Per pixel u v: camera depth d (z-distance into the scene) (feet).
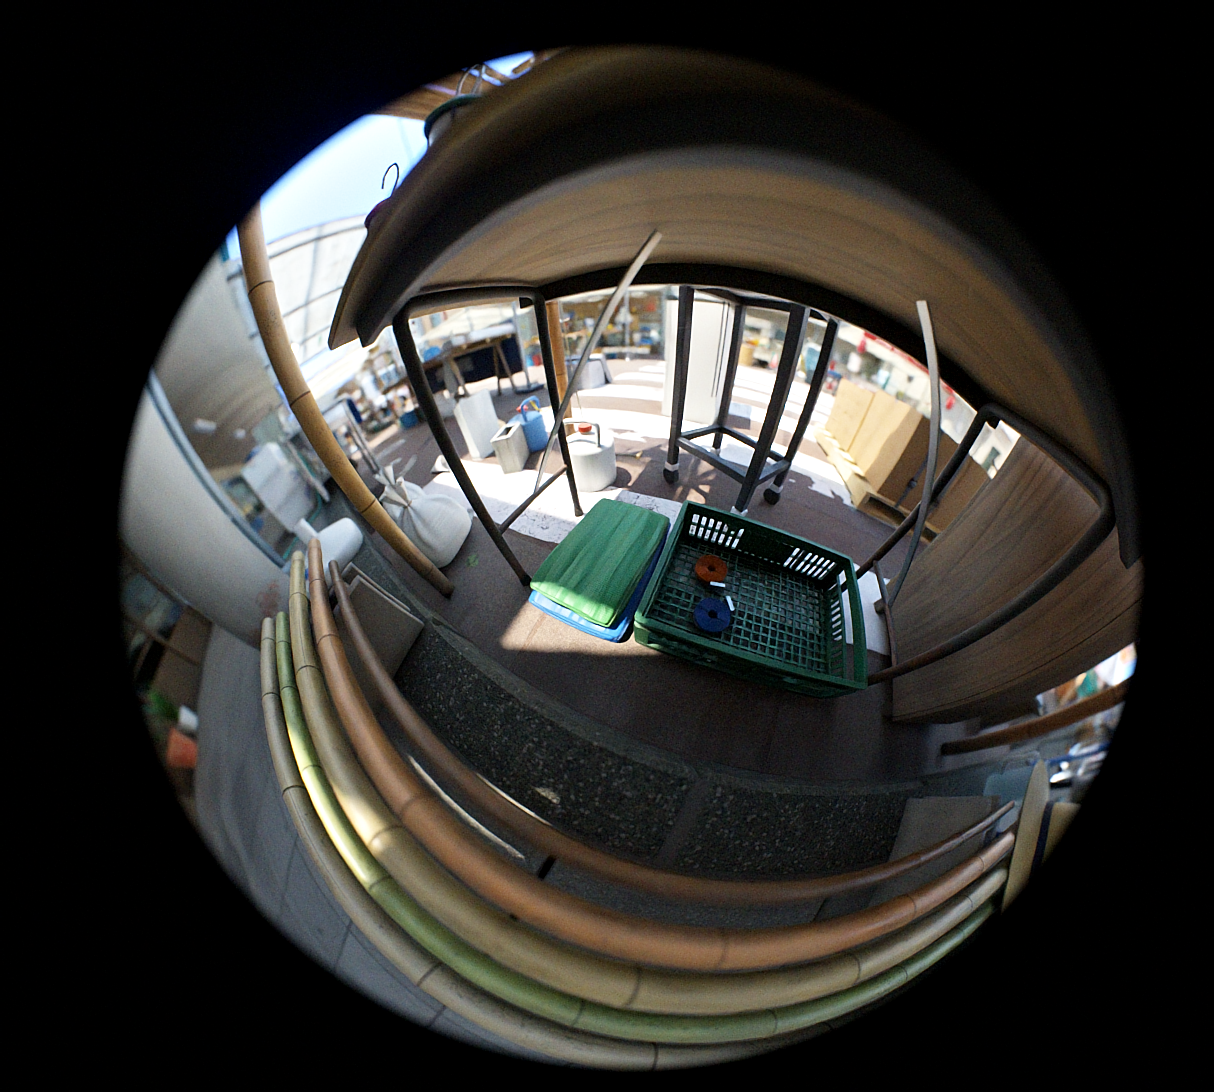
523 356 6.155
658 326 27.562
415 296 0.334
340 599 0.574
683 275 0.662
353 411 2.596
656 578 1.470
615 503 2.298
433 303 0.425
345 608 0.554
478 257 0.300
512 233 0.228
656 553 2.042
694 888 0.165
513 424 3.100
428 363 4.920
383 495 1.330
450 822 0.226
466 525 2.267
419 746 0.333
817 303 0.498
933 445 0.375
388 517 1.172
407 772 0.281
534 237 0.286
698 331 2.923
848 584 1.463
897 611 1.313
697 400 4.022
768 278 0.515
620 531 2.031
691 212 0.190
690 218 0.221
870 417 2.422
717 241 0.334
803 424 1.772
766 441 1.518
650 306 13.550
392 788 0.209
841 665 1.217
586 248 0.440
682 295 1.192
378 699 0.819
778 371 1.107
